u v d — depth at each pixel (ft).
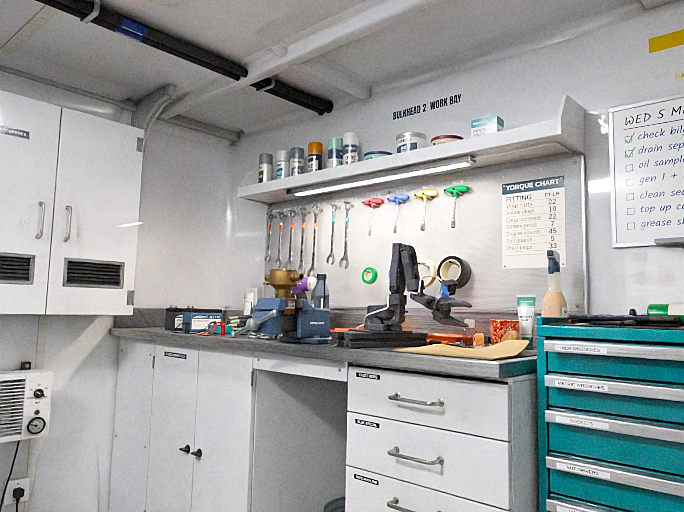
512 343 4.598
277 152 8.343
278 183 7.807
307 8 5.649
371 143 7.564
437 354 4.341
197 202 9.171
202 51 6.507
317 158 7.810
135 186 7.365
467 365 4.026
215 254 9.383
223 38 6.325
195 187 9.158
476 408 4.106
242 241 9.342
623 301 5.216
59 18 5.967
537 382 4.188
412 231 6.957
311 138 8.403
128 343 7.844
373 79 7.352
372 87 7.553
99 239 6.968
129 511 7.394
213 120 9.123
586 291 5.388
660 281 5.021
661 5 5.220
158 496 6.944
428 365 4.252
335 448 6.809
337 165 7.548
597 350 3.821
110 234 7.077
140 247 8.379
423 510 4.332
